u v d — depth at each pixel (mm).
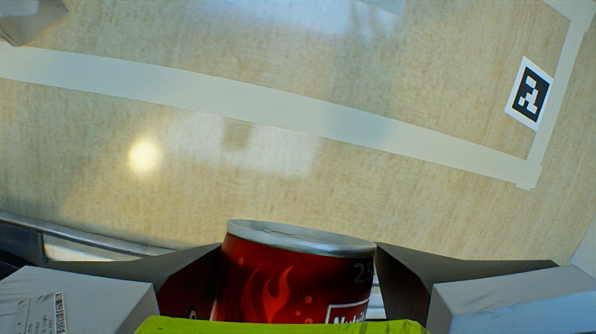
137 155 308
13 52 244
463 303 54
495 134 379
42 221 305
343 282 95
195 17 276
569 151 420
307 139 336
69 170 297
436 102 349
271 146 332
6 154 275
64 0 241
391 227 394
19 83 255
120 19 261
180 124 307
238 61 297
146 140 305
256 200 349
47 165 290
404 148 360
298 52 305
